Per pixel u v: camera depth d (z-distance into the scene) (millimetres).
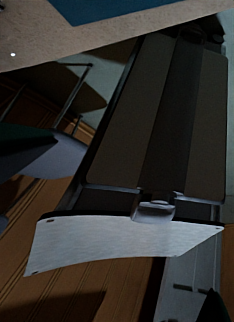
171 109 743
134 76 784
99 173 572
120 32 374
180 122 728
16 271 1522
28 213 1541
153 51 888
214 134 771
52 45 393
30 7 347
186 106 774
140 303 2195
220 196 655
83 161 659
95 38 383
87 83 1598
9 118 1517
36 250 710
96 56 1430
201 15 352
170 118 722
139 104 727
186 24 1124
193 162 683
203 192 643
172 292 1995
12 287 1521
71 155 1295
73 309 1753
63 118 1777
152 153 638
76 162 1354
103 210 603
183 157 666
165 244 834
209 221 684
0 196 1459
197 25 1155
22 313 1564
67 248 753
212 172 688
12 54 407
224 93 904
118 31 373
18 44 393
